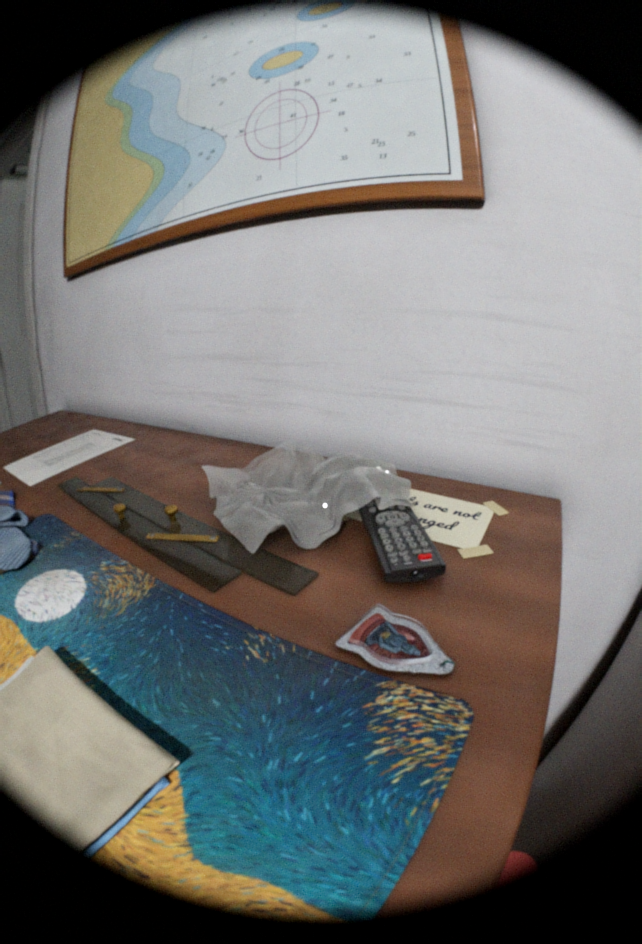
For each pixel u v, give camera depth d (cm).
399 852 12.9
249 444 68.6
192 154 53.5
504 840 12.5
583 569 49.9
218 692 23.7
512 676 23.9
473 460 53.5
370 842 13.7
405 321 51.4
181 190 57.2
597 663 52.5
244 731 20.9
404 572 33.9
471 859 11.9
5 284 148.4
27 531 41.3
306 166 46.7
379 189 43.9
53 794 12.8
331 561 38.4
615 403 41.2
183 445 69.2
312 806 16.1
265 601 33.2
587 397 43.0
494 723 20.5
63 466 61.5
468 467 54.2
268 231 55.5
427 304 49.1
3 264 143.3
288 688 24.3
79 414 94.6
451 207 42.6
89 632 27.7
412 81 34.9
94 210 69.1
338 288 54.0
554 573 34.0
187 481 55.5
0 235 135.1
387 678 24.9
